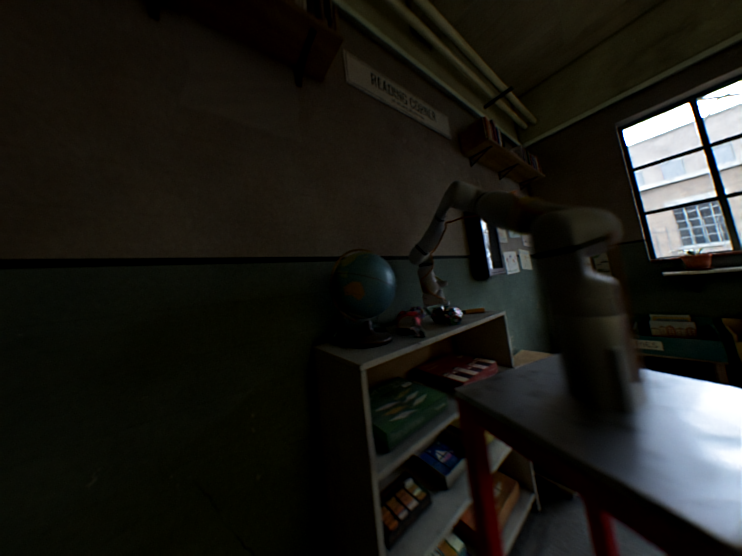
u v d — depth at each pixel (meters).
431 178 1.522
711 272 1.664
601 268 2.276
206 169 0.734
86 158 0.576
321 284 0.915
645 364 2.063
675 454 0.252
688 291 1.869
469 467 0.434
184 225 0.676
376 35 1.344
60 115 0.561
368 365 0.595
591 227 0.363
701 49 1.793
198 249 0.687
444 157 1.671
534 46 2.201
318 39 0.890
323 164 1.012
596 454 0.264
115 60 0.640
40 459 0.470
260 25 0.823
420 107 1.567
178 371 0.618
